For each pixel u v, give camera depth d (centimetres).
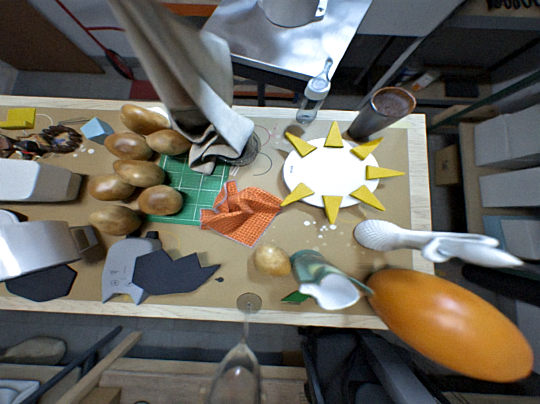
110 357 78.9
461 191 108.8
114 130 31.0
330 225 28.5
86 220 28.6
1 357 85.6
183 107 18.9
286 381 72.4
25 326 96.9
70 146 29.5
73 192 28.1
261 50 31.2
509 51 98.7
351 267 27.6
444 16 57.6
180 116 21.5
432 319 15.8
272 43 31.5
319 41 31.5
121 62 107.6
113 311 26.6
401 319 17.6
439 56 103.7
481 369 13.5
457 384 92.9
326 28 31.9
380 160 30.2
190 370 75.7
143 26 11.3
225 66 18.5
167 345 95.6
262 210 27.5
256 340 96.0
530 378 85.3
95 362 94.3
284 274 21.7
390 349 47.7
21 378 75.9
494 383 93.0
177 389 71.2
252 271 27.4
